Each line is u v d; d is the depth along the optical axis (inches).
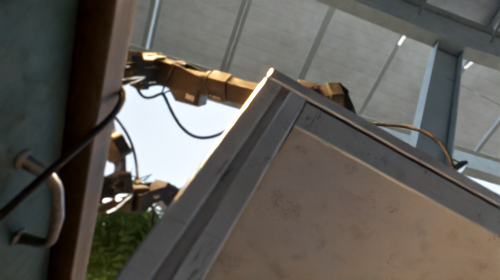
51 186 19.94
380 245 21.10
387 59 343.63
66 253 27.06
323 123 17.34
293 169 19.64
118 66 21.03
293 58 348.97
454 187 18.43
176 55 343.22
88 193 24.63
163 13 323.75
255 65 351.04
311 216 20.86
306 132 16.66
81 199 24.48
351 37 340.89
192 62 347.21
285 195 20.46
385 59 352.93
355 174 17.25
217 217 12.68
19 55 16.47
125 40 20.49
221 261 23.41
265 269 23.19
